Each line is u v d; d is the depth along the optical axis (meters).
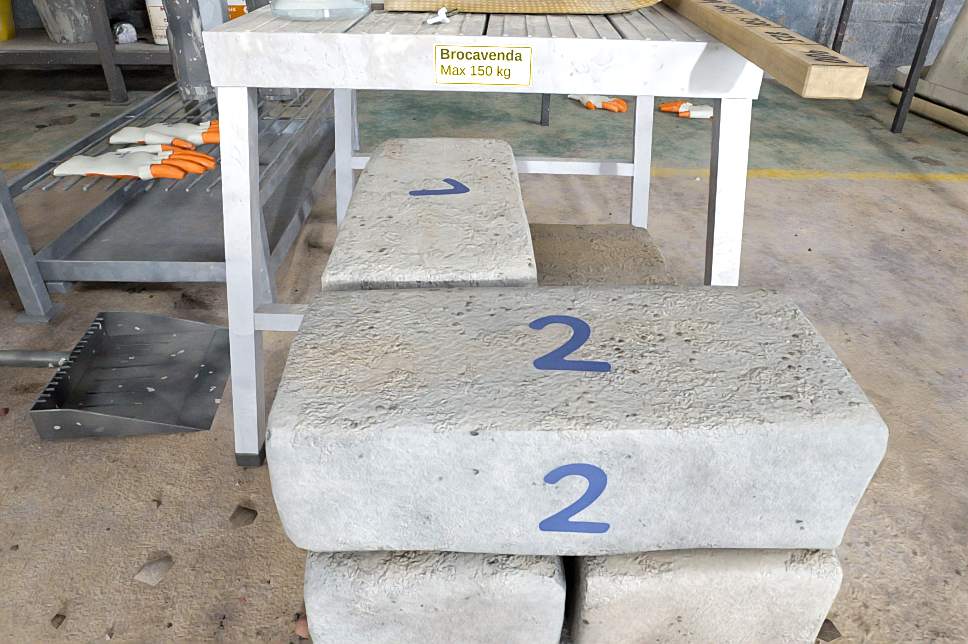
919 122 2.229
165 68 2.612
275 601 0.672
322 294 0.293
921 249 1.391
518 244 0.338
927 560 0.725
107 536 0.735
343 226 0.355
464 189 0.399
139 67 2.706
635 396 0.236
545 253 0.475
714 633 0.270
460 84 0.617
